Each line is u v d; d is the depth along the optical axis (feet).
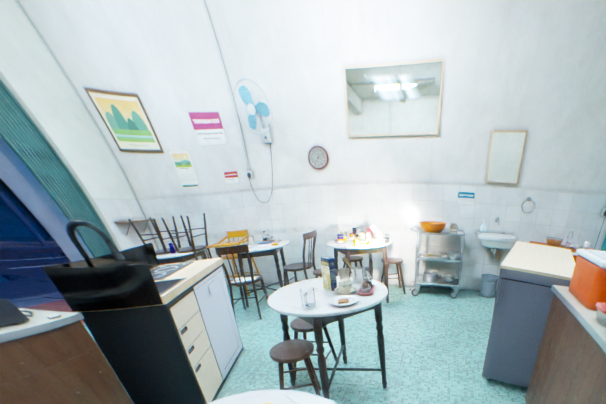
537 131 9.860
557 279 5.762
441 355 9.112
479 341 9.858
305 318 5.959
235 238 14.019
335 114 10.430
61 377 4.542
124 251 6.354
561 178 10.576
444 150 10.677
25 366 4.151
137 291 5.104
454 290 12.896
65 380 4.597
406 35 9.042
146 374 6.254
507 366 7.390
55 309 13.930
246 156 11.635
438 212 12.181
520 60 8.991
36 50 10.749
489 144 10.317
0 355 3.945
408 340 9.880
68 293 4.986
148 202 13.377
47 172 10.827
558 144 9.981
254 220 13.370
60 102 11.064
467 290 14.080
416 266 12.464
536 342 6.726
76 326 4.675
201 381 6.815
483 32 8.804
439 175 11.269
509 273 6.130
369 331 10.431
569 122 9.607
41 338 4.279
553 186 10.787
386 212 12.499
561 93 9.258
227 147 11.567
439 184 11.485
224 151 11.671
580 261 4.645
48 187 10.856
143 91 10.995
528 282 5.984
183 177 12.501
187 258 12.229
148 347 5.871
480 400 7.396
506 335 6.957
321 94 10.133
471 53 9.042
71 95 11.340
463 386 7.858
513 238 11.263
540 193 11.009
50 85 10.903
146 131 11.671
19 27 10.523
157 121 11.426
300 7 9.136
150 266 7.301
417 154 10.904
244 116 10.854
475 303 12.681
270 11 9.297
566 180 10.586
